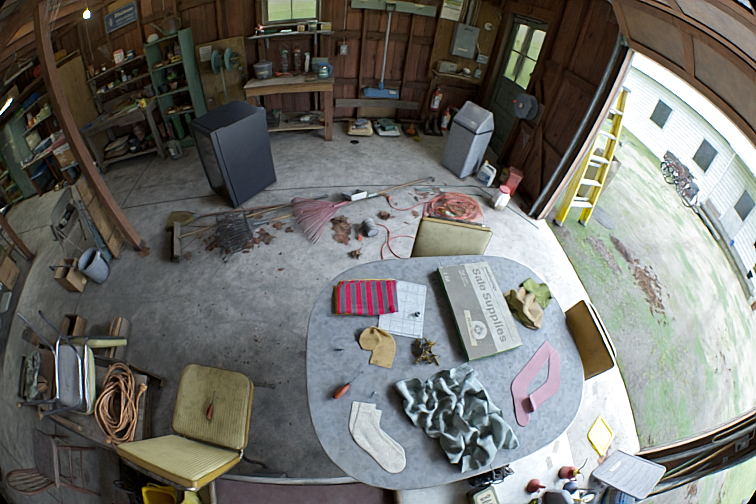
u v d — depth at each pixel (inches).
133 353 54.51
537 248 96.20
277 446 49.05
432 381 35.53
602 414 55.26
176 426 34.04
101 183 52.60
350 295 42.72
